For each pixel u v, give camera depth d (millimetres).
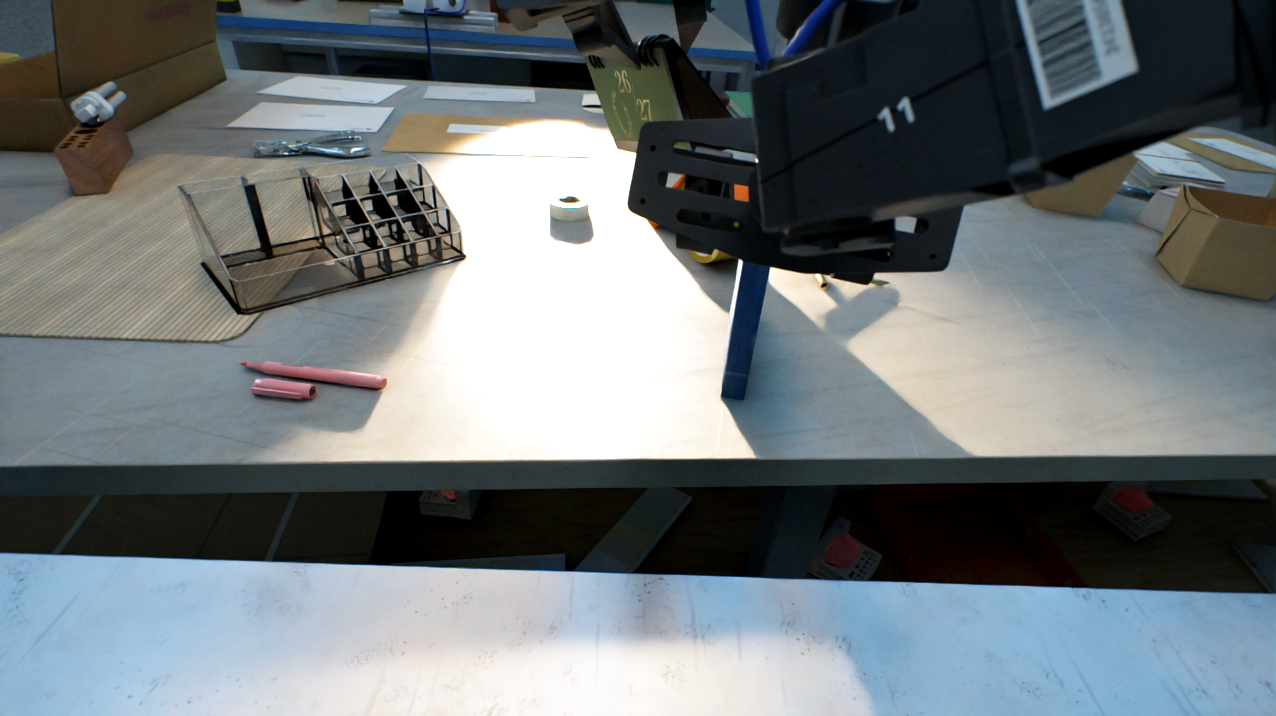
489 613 386
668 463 473
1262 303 773
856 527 1190
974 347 637
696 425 506
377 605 384
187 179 832
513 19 386
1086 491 1318
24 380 490
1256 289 772
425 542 1090
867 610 407
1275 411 583
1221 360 652
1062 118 135
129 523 990
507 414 500
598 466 469
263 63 3586
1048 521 1240
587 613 391
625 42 452
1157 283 798
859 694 362
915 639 393
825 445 498
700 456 477
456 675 353
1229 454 527
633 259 743
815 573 1084
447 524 1125
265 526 1004
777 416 523
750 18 212
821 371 581
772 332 631
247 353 539
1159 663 392
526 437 480
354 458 448
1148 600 430
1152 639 405
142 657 348
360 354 550
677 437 492
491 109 1238
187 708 329
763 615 399
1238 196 822
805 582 421
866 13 248
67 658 345
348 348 556
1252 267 755
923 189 155
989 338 654
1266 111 122
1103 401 576
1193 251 771
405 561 1056
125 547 954
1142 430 545
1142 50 124
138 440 447
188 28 1116
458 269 690
